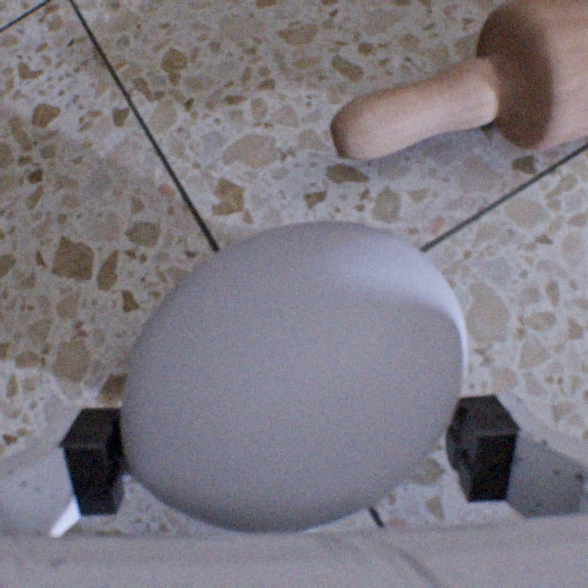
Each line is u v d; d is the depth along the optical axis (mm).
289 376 80
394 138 130
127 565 59
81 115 172
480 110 129
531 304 140
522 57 121
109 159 166
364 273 89
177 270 154
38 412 148
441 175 153
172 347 89
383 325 85
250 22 174
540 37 116
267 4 175
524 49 120
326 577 57
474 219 148
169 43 175
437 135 156
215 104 167
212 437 82
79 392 148
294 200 156
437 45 164
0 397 150
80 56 178
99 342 151
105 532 138
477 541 61
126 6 182
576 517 64
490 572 56
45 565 59
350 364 81
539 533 62
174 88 170
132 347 150
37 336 154
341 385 81
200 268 101
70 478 99
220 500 86
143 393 91
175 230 157
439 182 152
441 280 100
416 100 128
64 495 98
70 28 182
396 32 167
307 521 89
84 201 163
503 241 146
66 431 102
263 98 166
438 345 90
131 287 154
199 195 159
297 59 168
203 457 83
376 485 88
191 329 88
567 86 117
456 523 129
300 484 82
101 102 172
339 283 87
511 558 58
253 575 57
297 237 96
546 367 136
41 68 179
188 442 84
